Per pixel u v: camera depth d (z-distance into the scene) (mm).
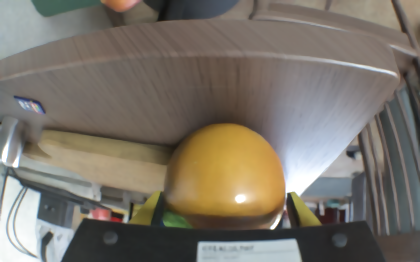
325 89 120
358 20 443
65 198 426
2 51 395
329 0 593
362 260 78
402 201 786
